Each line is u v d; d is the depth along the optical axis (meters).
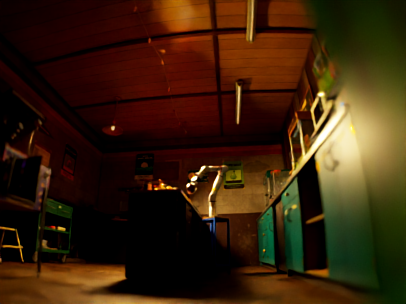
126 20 2.628
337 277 1.110
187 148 5.542
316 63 1.635
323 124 1.956
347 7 0.204
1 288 1.121
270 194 4.193
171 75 3.639
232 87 3.922
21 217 2.978
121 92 3.994
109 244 4.975
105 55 3.158
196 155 5.460
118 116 4.717
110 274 2.567
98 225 5.147
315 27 0.296
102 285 1.708
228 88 3.948
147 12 2.543
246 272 3.188
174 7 2.497
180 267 2.642
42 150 3.566
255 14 2.501
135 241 2.393
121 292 1.497
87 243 4.742
